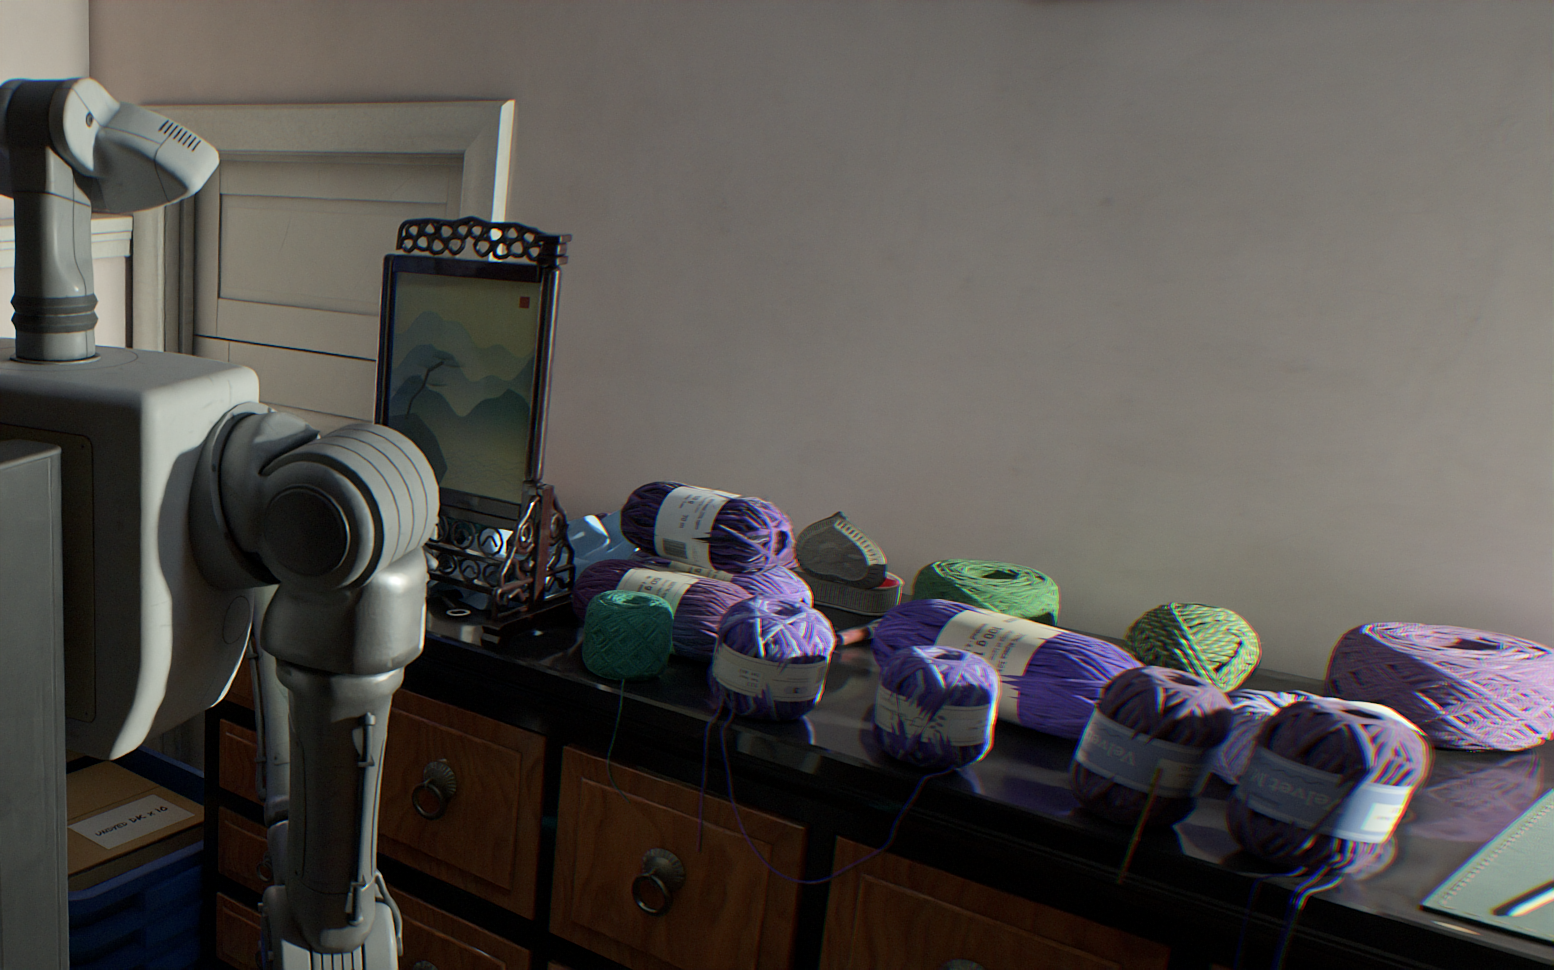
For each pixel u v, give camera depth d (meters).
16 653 1.046
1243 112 1.382
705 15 1.699
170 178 1.107
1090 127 1.460
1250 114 1.379
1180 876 1.097
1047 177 1.492
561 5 1.821
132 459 1.042
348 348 2.225
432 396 1.568
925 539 1.638
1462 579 1.348
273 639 1.101
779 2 1.639
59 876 1.135
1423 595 1.365
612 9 1.776
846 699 1.367
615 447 1.882
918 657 1.219
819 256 1.659
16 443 1.052
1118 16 1.431
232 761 1.847
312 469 1.033
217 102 2.254
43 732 1.087
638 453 1.861
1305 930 1.057
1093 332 1.490
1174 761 1.099
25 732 1.070
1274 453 1.411
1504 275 1.298
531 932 1.568
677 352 1.798
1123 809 1.123
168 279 2.410
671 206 1.769
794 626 1.287
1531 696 1.237
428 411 1.576
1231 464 1.434
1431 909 1.031
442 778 1.593
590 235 1.850
